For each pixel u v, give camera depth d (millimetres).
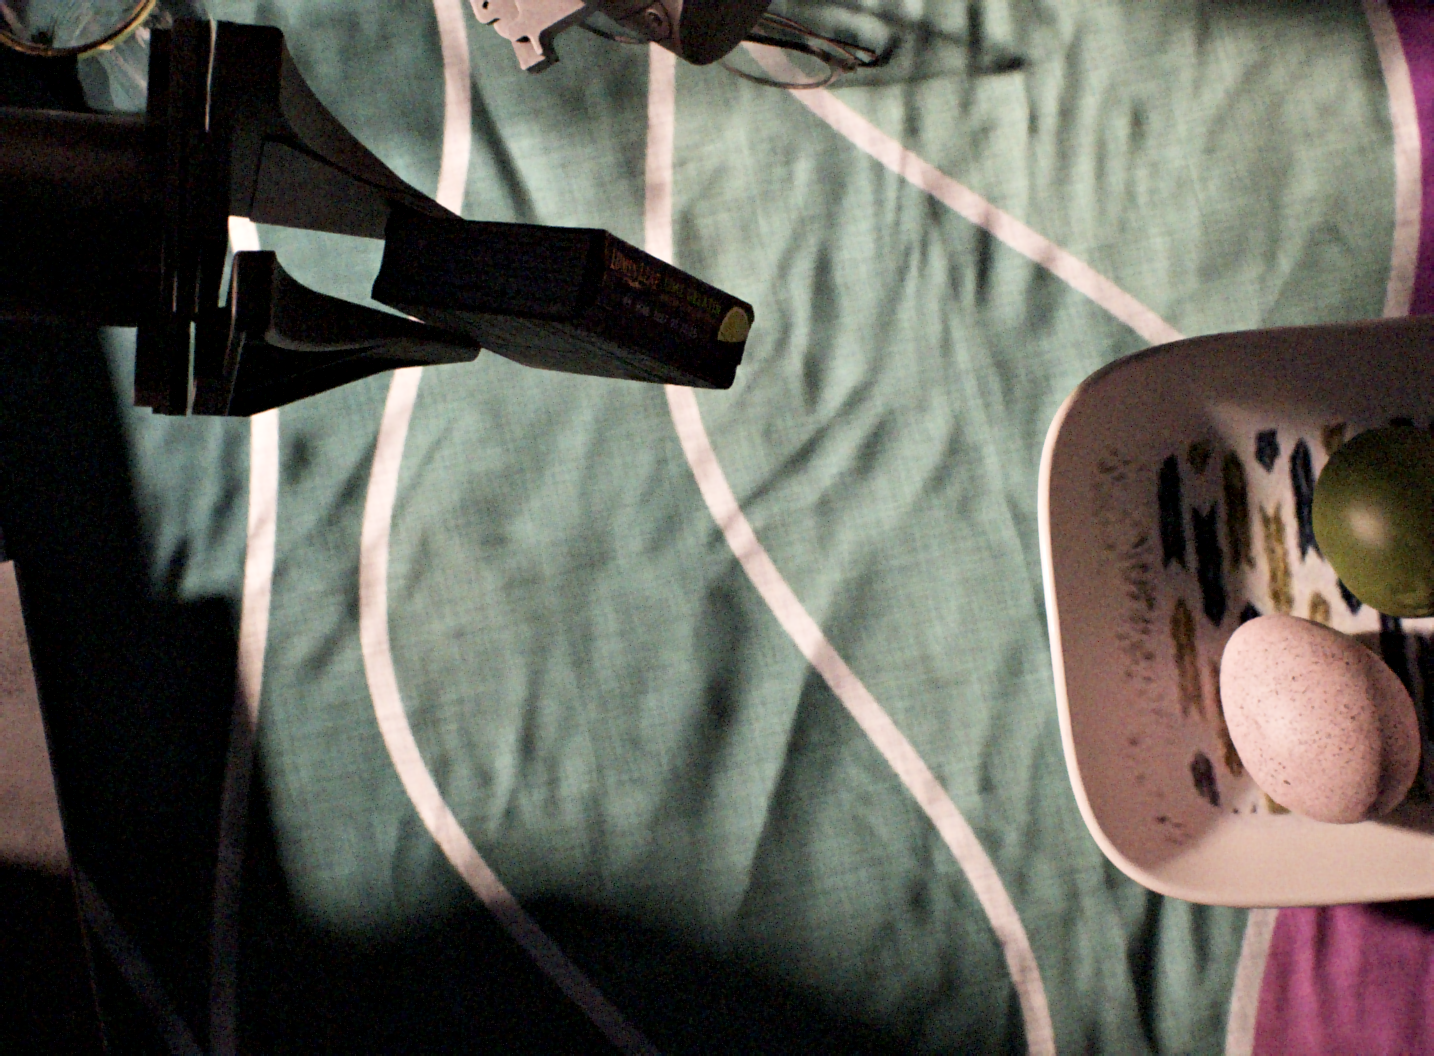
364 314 655
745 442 853
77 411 861
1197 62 873
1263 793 812
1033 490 848
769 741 835
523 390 859
